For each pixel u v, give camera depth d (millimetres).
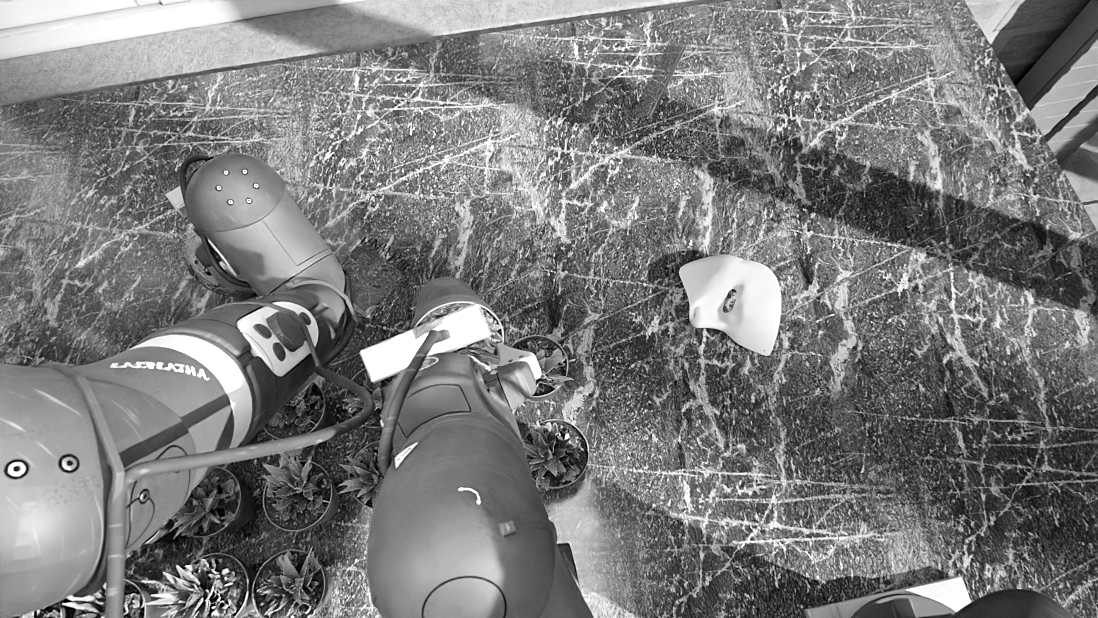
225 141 1164
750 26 1267
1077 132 2058
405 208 1107
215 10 1302
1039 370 992
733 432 957
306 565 774
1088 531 899
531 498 335
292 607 788
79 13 1261
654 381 988
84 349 1010
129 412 308
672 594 872
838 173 1133
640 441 952
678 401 976
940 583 860
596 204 1109
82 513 270
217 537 901
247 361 432
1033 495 919
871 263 1065
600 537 901
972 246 1077
